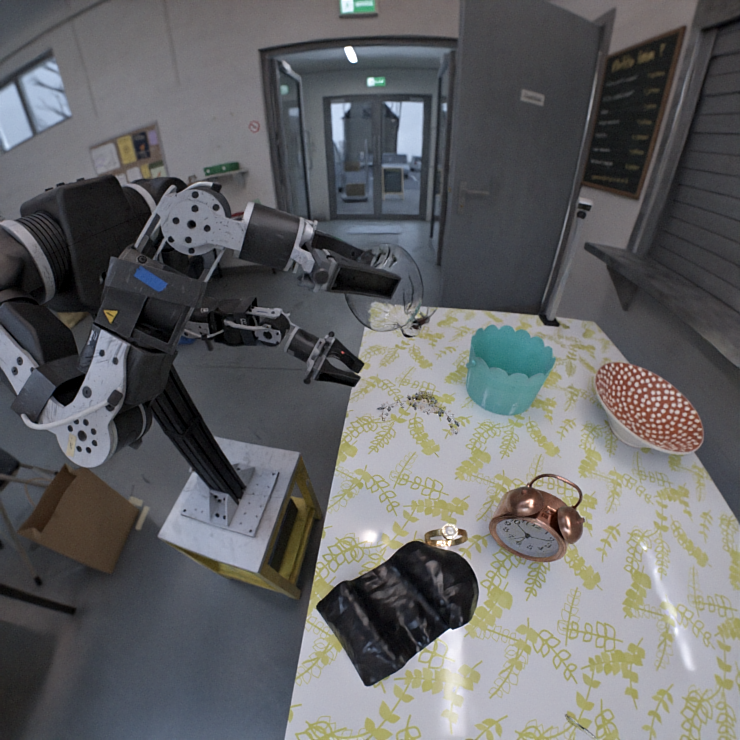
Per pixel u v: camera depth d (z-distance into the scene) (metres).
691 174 0.717
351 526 0.438
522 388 0.548
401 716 0.235
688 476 0.443
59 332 0.206
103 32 1.489
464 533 0.379
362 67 3.543
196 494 0.721
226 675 0.670
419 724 0.227
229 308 0.516
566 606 0.316
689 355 0.798
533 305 2.024
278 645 0.765
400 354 0.780
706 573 0.299
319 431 1.509
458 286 1.772
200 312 0.507
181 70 1.855
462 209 1.446
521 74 1.009
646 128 0.817
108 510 0.919
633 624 0.276
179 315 0.219
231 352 2.060
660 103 0.711
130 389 0.199
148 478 1.243
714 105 0.536
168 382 0.455
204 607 0.836
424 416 0.615
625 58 0.796
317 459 1.378
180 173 2.554
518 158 1.306
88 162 2.342
